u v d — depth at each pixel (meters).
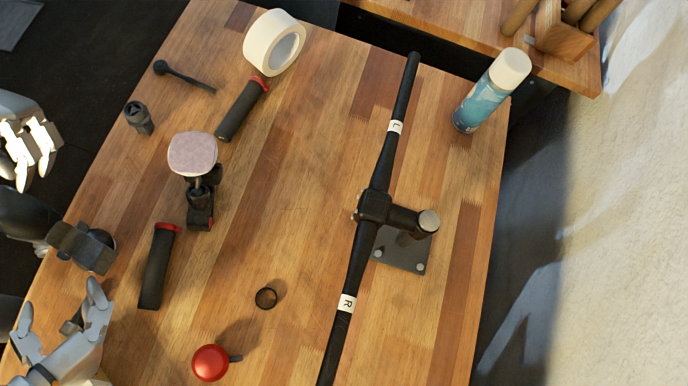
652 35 0.776
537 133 1.255
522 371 0.918
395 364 0.590
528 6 0.778
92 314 0.433
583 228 0.881
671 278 0.564
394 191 0.686
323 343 0.581
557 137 1.122
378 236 0.644
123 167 0.610
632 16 0.873
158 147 0.632
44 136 0.472
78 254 0.456
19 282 1.231
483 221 0.699
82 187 0.587
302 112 0.704
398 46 0.955
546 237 1.034
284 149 0.673
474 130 0.752
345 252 0.633
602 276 0.750
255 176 0.647
